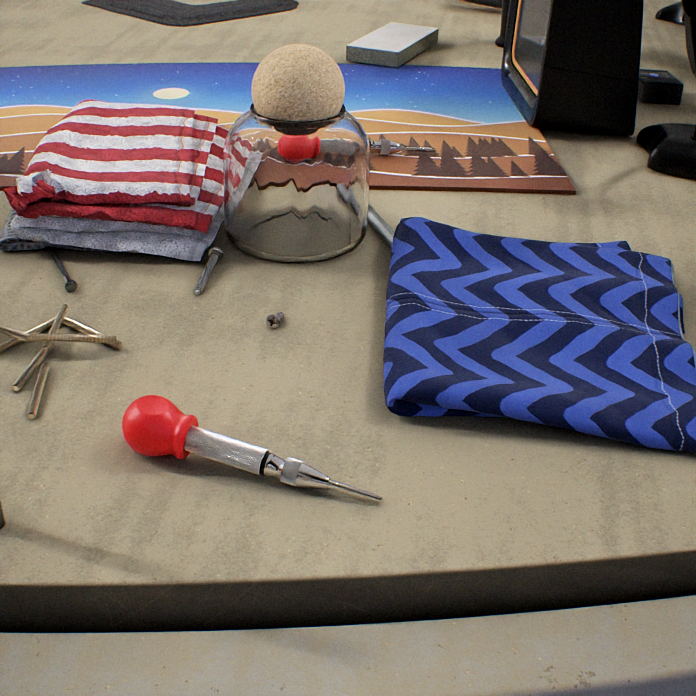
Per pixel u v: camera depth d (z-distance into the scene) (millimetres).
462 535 476
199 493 494
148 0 1339
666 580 477
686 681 427
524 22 995
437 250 688
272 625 461
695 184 864
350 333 627
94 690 407
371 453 527
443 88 1043
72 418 541
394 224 762
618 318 632
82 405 552
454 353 592
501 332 614
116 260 698
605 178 862
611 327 614
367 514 487
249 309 648
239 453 500
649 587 478
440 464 521
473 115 973
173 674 418
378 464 520
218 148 809
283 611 457
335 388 576
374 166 850
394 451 529
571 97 920
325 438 537
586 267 684
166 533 468
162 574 445
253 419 548
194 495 493
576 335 609
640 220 791
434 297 635
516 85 999
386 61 1098
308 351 608
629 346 598
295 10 1331
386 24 1206
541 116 927
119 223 694
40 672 413
